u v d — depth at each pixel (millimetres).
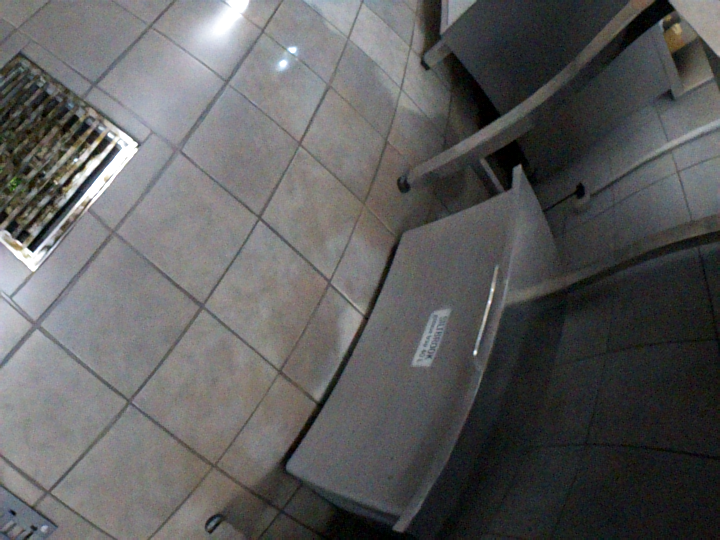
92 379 615
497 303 295
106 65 804
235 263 676
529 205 327
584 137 342
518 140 624
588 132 319
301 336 631
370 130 768
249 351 625
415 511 211
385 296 594
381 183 726
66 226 699
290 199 716
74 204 772
